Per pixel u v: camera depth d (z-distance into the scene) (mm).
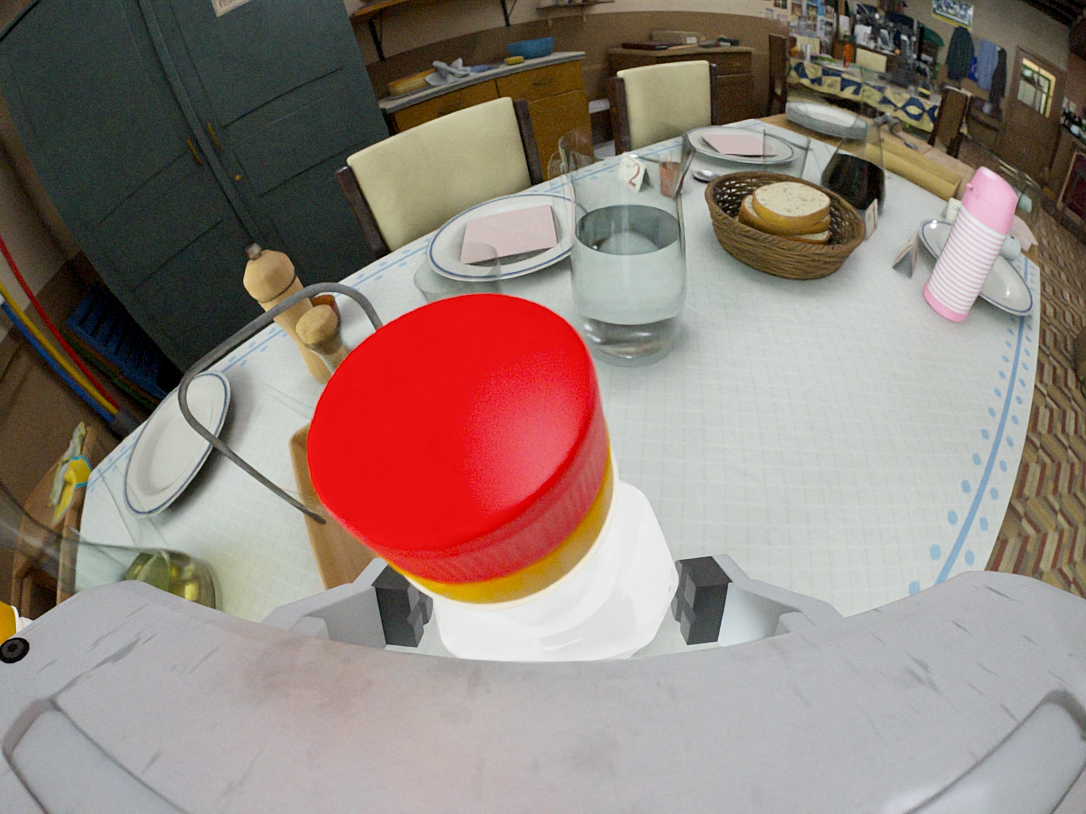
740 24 2077
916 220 470
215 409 417
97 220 719
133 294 950
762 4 1999
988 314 325
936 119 1305
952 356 304
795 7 2120
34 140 378
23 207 593
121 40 425
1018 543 632
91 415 929
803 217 376
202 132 816
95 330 1039
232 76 767
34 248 690
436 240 551
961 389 278
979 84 2256
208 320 1206
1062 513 584
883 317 355
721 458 298
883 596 202
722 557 94
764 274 425
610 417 341
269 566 297
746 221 428
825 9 2243
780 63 1937
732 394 333
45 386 700
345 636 75
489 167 620
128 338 1184
